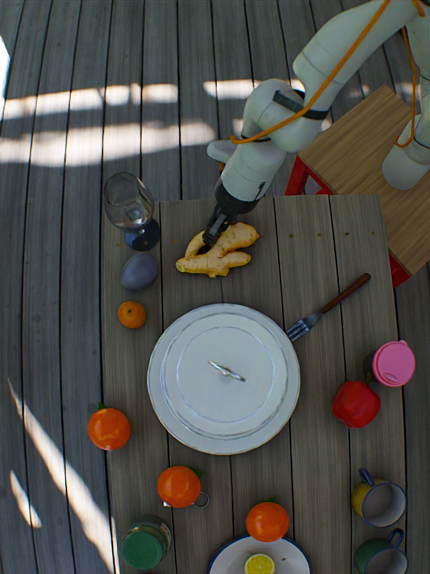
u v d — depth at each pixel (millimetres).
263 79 1980
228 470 908
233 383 718
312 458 911
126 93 1970
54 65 2010
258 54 2008
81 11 2077
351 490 898
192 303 976
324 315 969
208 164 1898
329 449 915
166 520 887
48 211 1864
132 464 911
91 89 1978
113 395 939
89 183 1887
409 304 1781
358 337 960
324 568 862
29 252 1831
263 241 1001
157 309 974
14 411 1706
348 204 1017
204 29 2040
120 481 904
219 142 835
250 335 728
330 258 993
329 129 1169
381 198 1131
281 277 986
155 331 965
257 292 980
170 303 976
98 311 1783
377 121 1175
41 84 1990
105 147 1918
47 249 1833
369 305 973
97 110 1955
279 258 995
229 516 889
